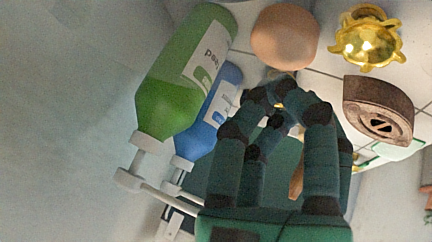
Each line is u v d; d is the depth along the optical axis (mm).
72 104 184
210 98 290
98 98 216
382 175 900
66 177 196
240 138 137
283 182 388
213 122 286
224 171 121
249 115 138
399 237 731
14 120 124
